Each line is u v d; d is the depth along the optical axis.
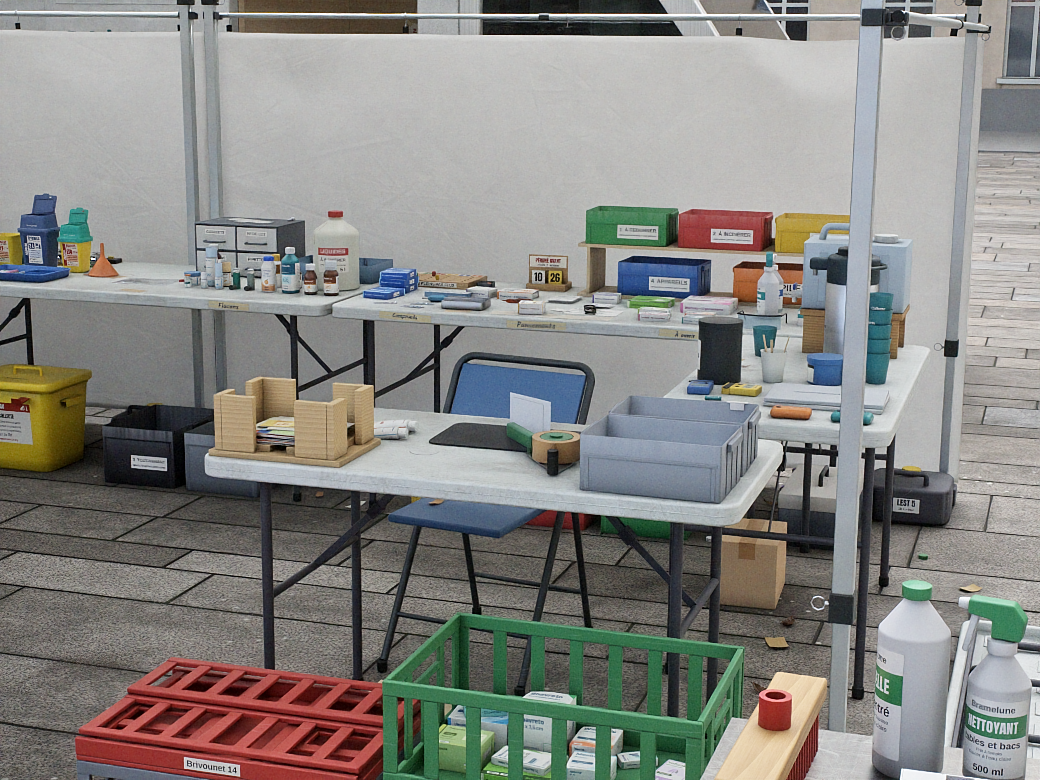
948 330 5.964
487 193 6.479
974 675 1.952
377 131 6.569
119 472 6.266
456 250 6.565
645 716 2.908
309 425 3.629
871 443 4.013
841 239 5.016
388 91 6.523
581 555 4.587
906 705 1.955
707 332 4.503
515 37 6.320
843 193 6.075
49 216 6.548
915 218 5.993
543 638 3.370
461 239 6.550
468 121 6.447
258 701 3.407
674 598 3.501
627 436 3.607
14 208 7.164
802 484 5.655
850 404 3.146
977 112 5.839
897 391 4.459
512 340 6.563
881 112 5.980
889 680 1.963
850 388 3.140
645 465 3.397
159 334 7.083
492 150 6.439
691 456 3.360
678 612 3.508
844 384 3.142
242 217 6.812
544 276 6.191
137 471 6.242
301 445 3.645
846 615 3.224
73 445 6.558
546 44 6.289
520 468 3.628
